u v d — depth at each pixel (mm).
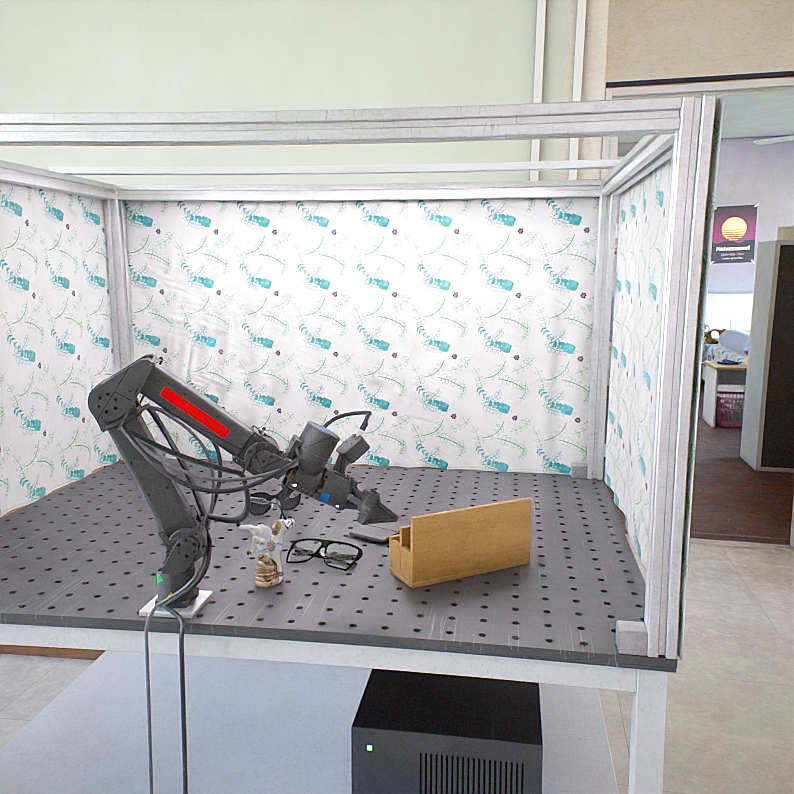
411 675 1694
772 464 5050
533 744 1462
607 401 7628
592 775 1693
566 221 2034
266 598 1338
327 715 1902
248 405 2255
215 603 1320
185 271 2207
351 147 2628
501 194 1999
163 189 2130
